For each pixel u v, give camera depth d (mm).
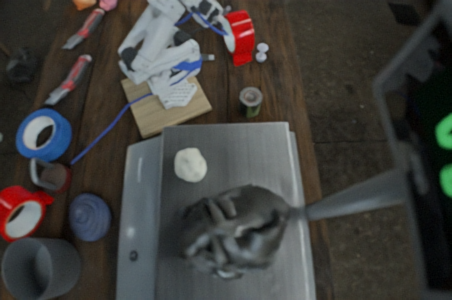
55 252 375
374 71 1588
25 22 1760
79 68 569
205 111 545
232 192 355
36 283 409
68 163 504
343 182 1310
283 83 582
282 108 557
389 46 1679
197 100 549
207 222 298
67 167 501
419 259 143
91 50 616
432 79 130
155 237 375
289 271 341
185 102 534
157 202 394
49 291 344
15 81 1443
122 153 514
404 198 162
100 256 439
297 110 556
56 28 1717
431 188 135
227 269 282
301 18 1752
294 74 592
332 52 1638
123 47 389
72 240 448
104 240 450
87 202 441
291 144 434
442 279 119
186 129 420
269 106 559
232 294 330
